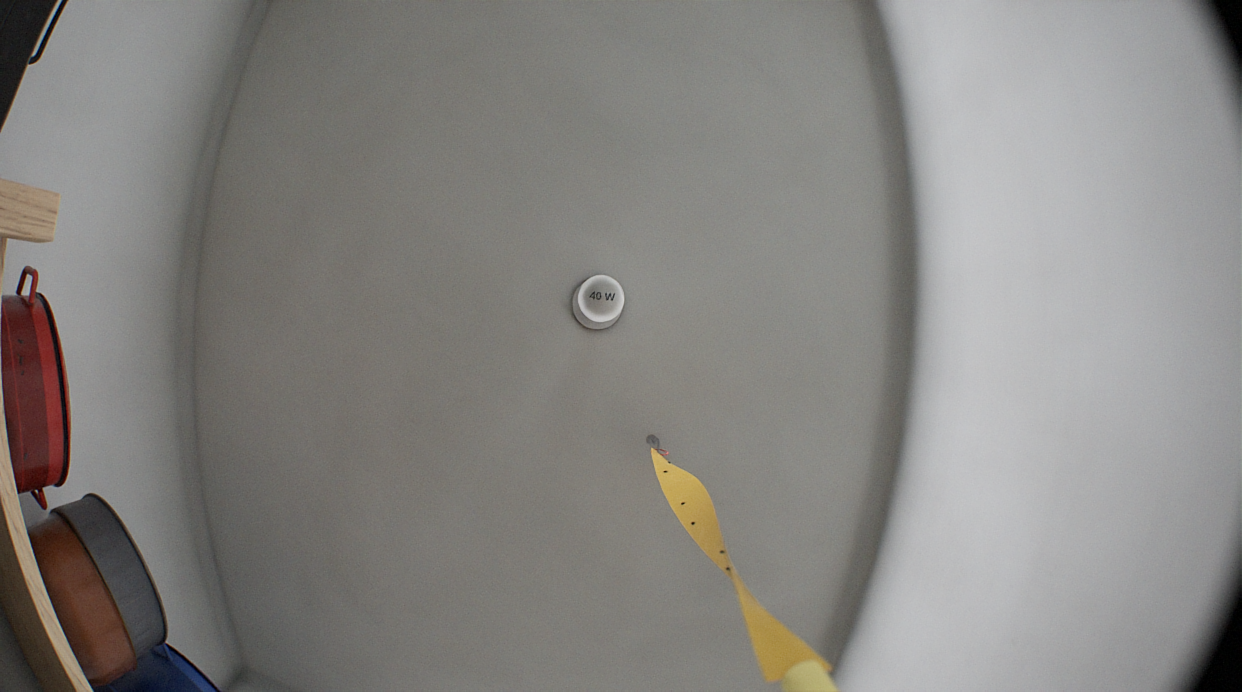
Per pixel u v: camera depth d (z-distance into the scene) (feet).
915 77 1.828
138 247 1.652
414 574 2.162
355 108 2.161
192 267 2.141
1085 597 0.584
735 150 2.162
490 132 2.162
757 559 2.162
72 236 1.130
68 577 0.598
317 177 2.162
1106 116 0.620
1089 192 0.797
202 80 1.865
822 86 2.162
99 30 0.892
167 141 1.720
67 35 0.691
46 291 0.987
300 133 2.161
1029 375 1.165
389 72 2.162
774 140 2.162
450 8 2.162
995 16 1.064
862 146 2.162
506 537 2.162
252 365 2.161
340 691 2.161
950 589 1.357
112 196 1.377
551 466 2.162
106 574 0.772
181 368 2.104
